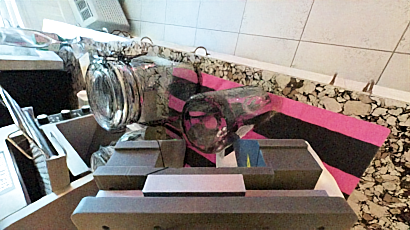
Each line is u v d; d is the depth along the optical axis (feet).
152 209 0.198
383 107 0.626
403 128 0.605
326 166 0.771
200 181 0.229
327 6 2.920
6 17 4.706
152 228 0.212
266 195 0.228
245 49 3.931
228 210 0.195
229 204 0.201
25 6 4.673
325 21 2.974
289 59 3.425
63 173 1.048
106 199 0.210
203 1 4.355
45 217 0.993
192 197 0.209
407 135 0.603
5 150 1.298
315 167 0.258
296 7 3.189
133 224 0.208
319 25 3.034
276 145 0.292
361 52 2.776
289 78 0.796
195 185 0.224
